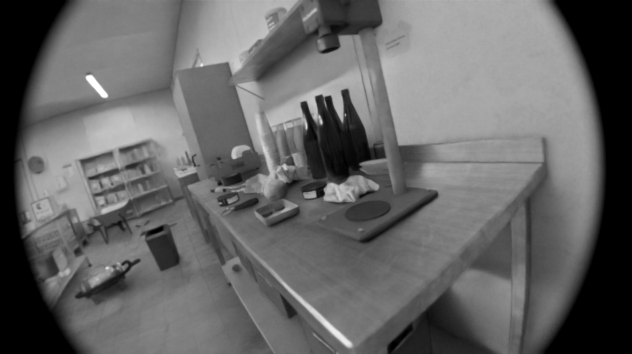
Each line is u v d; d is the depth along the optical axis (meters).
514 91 0.576
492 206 0.444
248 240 0.606
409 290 0.311
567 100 0.481
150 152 6.562
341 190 0.703
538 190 0.593
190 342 1.535
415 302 0.305
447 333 0.946
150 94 6.502
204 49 2.747
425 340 0.840
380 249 0.420
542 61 0.501
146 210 6.203
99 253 3.944
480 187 0.536
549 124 0.531
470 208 0.463
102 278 2.348
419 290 0.310
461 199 0.510
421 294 0.311
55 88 3.943
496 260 0.746
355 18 0.482
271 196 0.827
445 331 0.958
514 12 0.512
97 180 5.936
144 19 3.085
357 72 1.000
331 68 1.120
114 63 4.048
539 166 0.542
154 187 6.637
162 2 2.861
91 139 5.837
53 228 3.741
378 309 0.296
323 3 0.445
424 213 0.499
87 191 5.483
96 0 2.288
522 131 0.588
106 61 3.850
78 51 3.147
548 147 0.547
